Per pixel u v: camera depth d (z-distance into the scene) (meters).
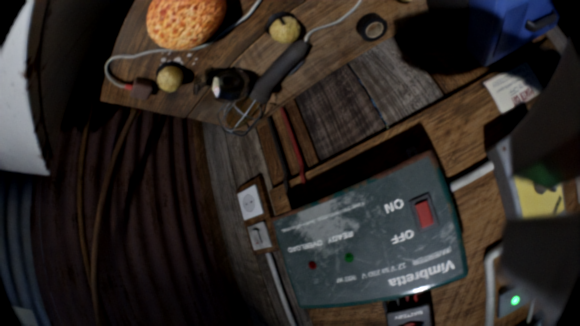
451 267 0.183
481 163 0.236
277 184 0.533
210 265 0.662
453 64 0.278
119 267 0.391
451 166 0.274
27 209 0.174
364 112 0.405
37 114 0.126
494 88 0.209
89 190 0.403
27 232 0.150
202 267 0.621
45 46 0.075
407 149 0.324
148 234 0.532
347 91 0.431
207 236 0.710
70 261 0.263
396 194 0.248
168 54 0.245
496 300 0.158
